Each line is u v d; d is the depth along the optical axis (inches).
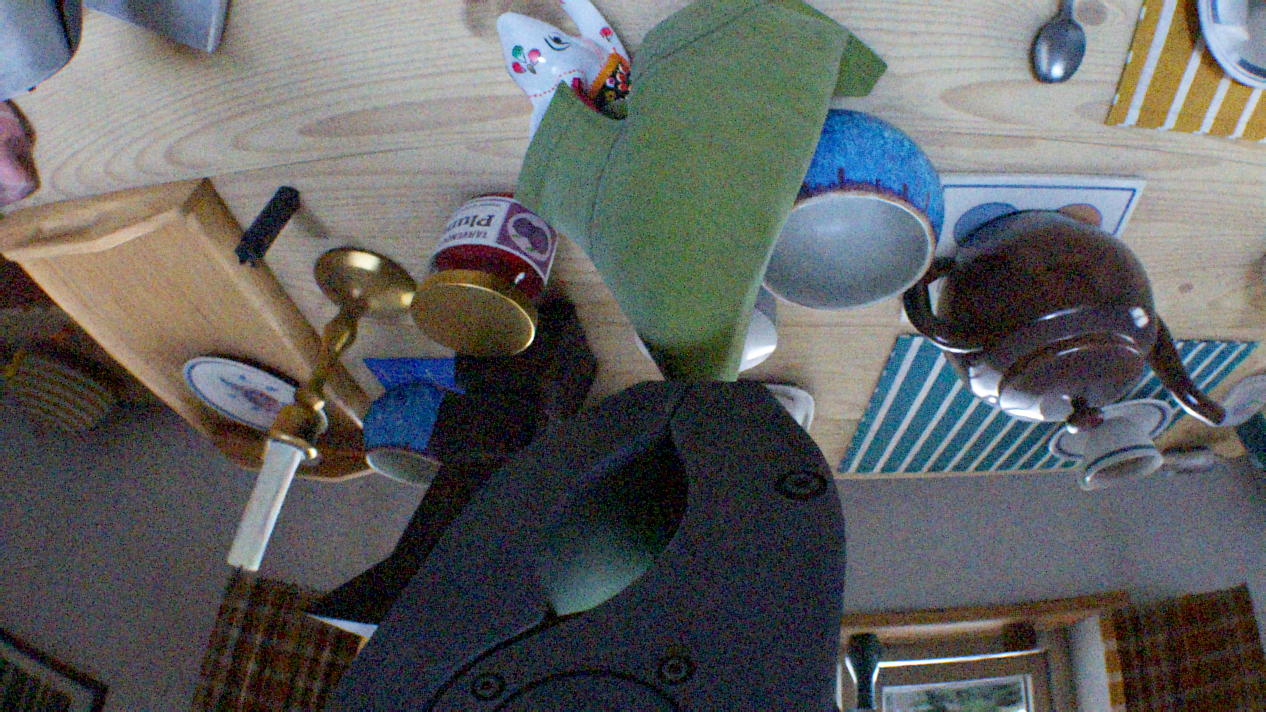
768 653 2.69
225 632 35.57
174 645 38.28
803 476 3.85
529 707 2.56
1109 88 10.96
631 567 4.98
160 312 20.48
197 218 14.79
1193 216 13.43
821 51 9.40
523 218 14.49
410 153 14.32
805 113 8.74
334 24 11.28
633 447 4.63
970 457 25.89
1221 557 35.31
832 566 3.12
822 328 19.02
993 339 12.30
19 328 44.68
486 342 14.43
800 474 3.87
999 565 38.81
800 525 3.44
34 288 45.50
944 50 11.02
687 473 4.10
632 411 5.14
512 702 2.59
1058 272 11.43
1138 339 11.31
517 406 16.90
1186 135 11.46
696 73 8.38
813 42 9.41
